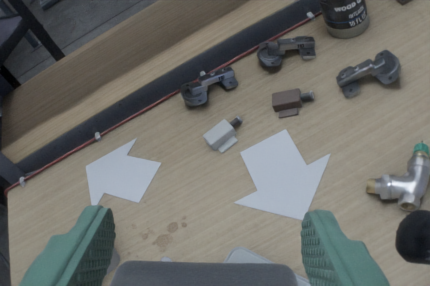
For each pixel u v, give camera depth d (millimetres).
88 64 906
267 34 786
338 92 630
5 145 867
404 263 457
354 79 610
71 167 775
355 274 137
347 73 613
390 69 588
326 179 559
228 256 525
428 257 268
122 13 2861
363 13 653
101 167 741
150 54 835
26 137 850
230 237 569
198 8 860
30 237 718
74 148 835
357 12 645
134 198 672
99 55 909
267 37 790
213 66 801
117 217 666
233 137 659
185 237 597
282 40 692
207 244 577
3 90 978
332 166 566
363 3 646
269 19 767
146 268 79
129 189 687
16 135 870
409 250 269
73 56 952
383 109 581
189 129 710
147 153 717
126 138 758
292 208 555
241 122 665
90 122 807
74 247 157
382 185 492
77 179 751
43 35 1873
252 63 738
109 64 873
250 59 745
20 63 3074
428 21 633
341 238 163
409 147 533
